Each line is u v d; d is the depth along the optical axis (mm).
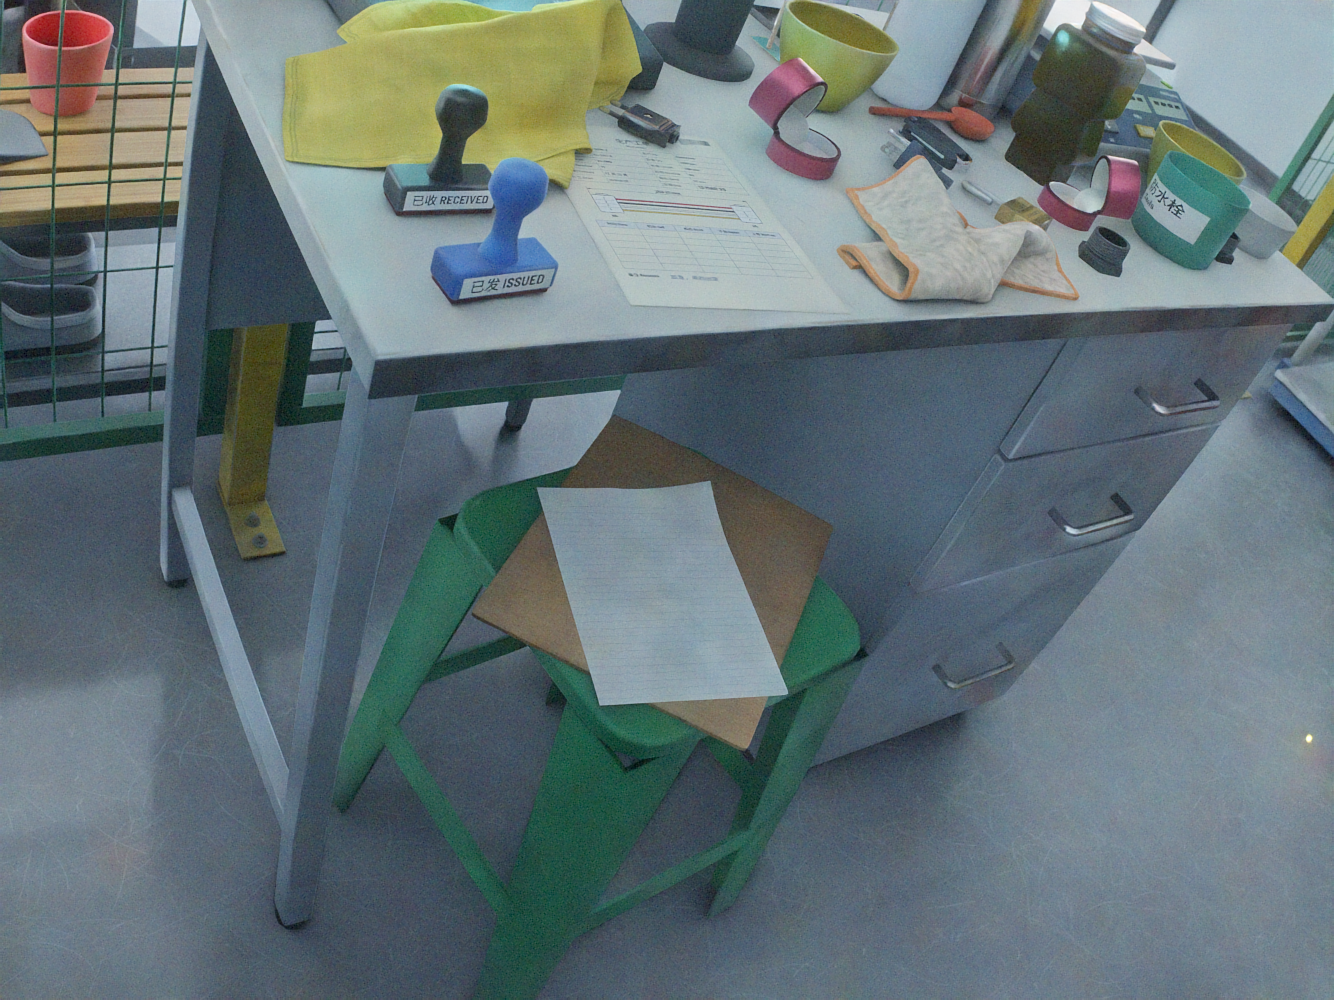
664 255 681
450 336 561
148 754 1122
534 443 1679
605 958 1135
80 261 1312
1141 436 1122
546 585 855
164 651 1219
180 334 1043
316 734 814
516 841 1204
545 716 1338
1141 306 878
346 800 1139
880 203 814
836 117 947
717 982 1153
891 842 1361
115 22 1734
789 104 806
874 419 1128
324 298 585
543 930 906
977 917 1315
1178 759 1630
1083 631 1777
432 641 941
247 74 692
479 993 1016
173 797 1098
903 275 756
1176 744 1653
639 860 1236
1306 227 2415
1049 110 968
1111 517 1237
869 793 1407
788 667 879
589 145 733
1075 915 1359
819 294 708
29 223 1048
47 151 1113
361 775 1098
